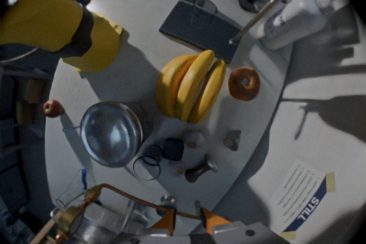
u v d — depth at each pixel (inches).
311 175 5.60
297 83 9.83
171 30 9.57
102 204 13.96
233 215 11.43
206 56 7.98
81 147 12.07
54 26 3.19
